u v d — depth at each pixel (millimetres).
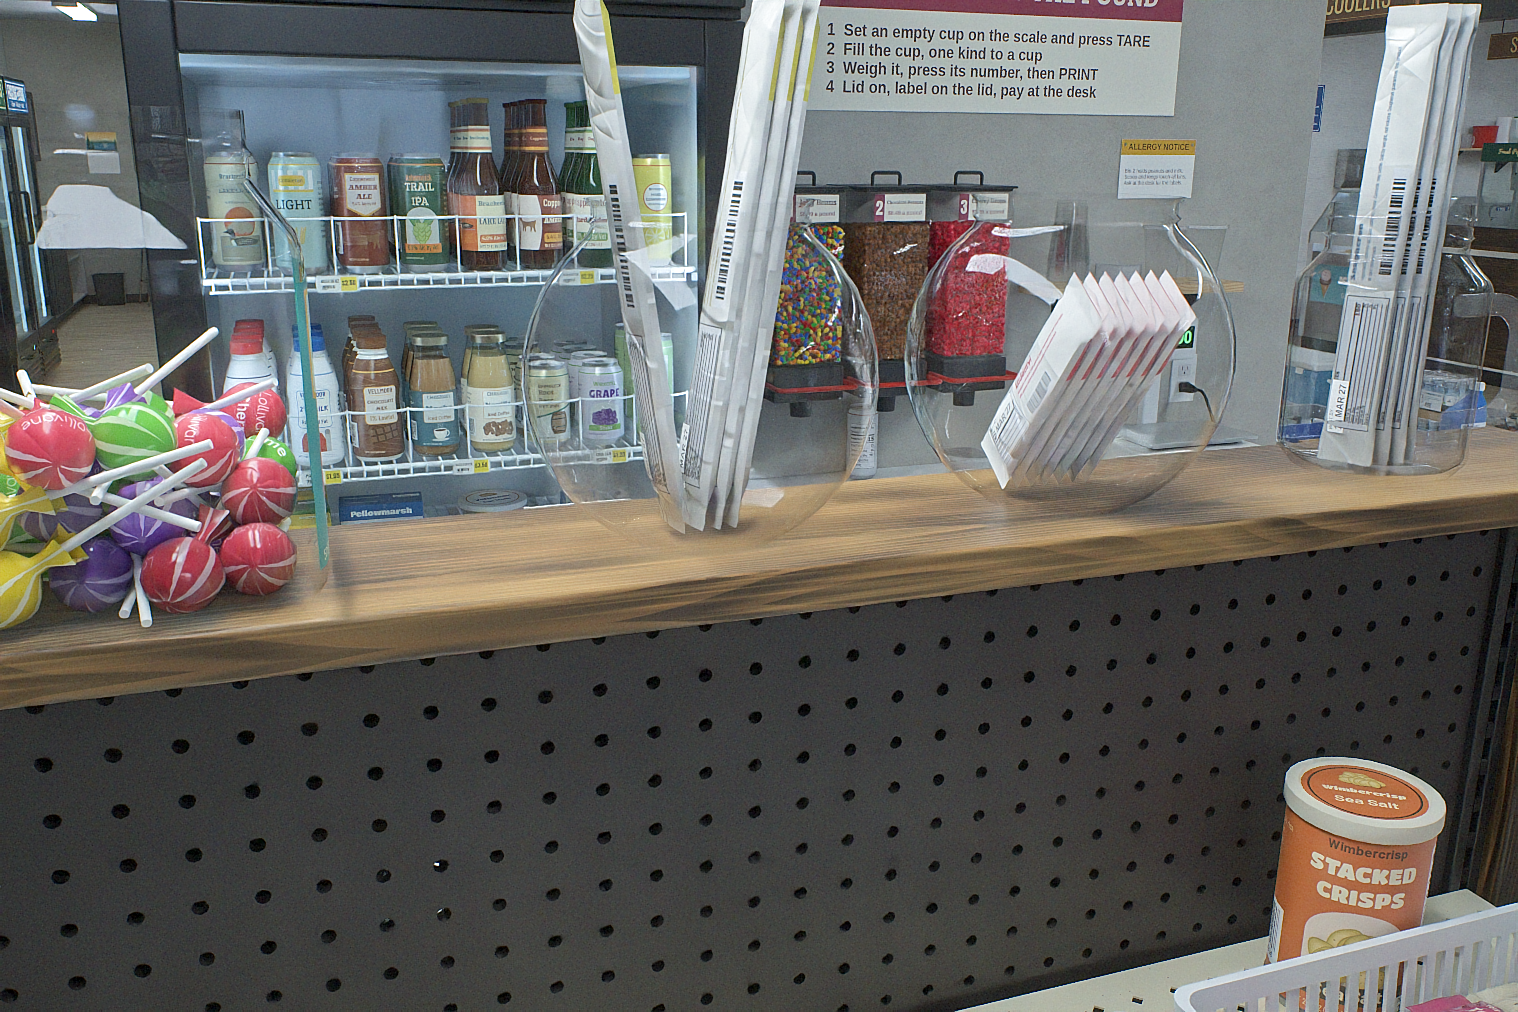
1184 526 629
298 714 547
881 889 675
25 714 510
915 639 643
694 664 605
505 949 615
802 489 691
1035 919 717
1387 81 701
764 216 577
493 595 525
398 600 518
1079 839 713
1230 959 752
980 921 704
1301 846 688
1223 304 3065
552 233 1799
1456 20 688
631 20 1656
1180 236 2976
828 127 2624
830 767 645
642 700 600
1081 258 2902
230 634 487
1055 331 610
